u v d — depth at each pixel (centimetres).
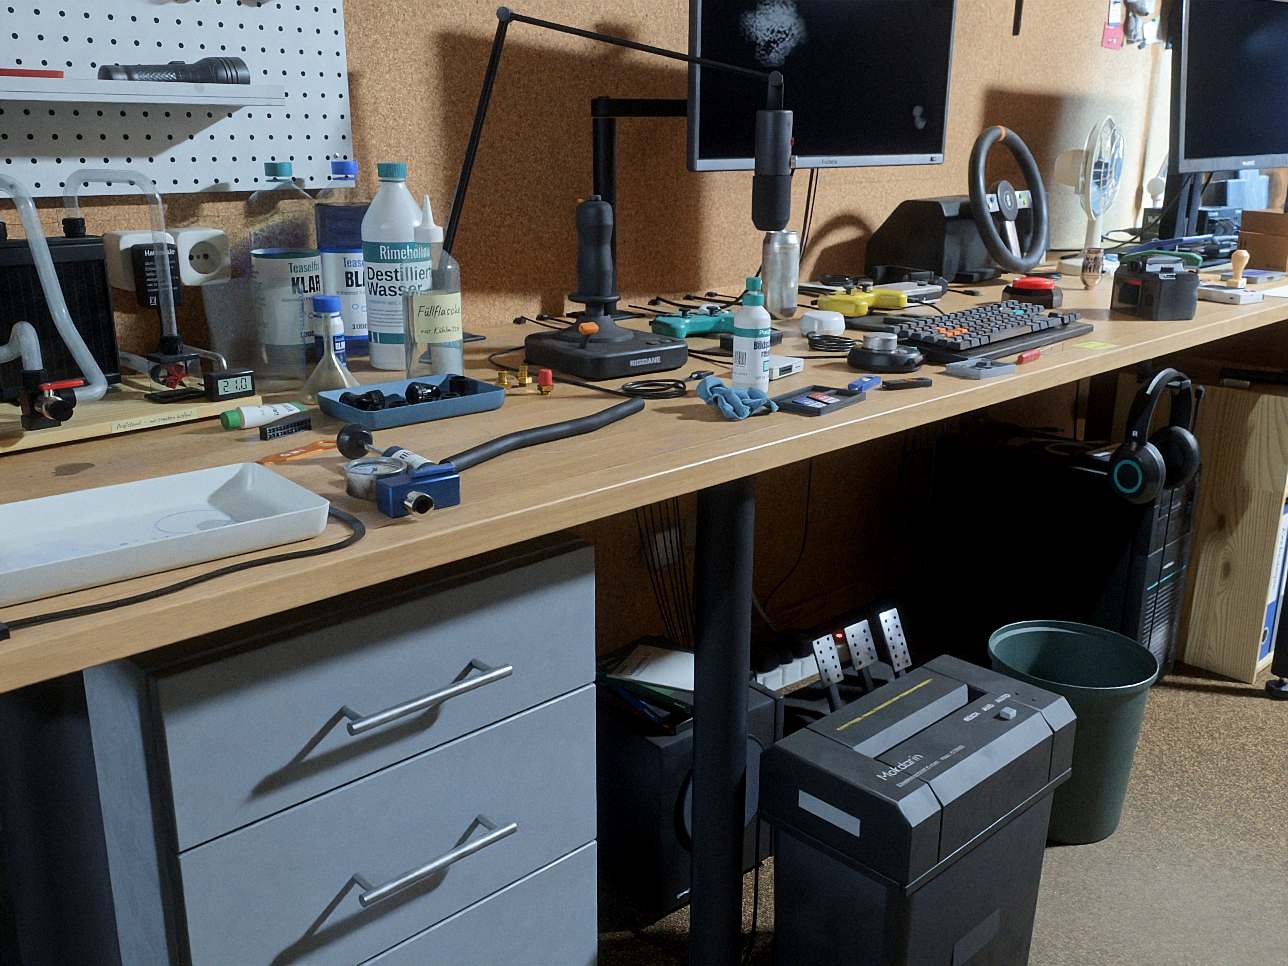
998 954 143.4
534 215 183.6
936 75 194.7
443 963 110.9
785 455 117.3
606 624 214.1
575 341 148.2
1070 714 141.4
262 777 93.2
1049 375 151.3
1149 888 170.0
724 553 122.0
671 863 159.2
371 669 98.2
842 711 138.4
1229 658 233.6
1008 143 227.1
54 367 124.5
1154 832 183.2
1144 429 180.9
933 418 134.6
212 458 109.2
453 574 104.9
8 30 128.0
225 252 146.1
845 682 214.2
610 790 163.7
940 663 150.8
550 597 110.4
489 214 177.8
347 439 107.4
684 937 158.9
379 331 146.2
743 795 131.8
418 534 89.4
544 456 110.3
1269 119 270.0
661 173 200.1
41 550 85.3
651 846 158.5
